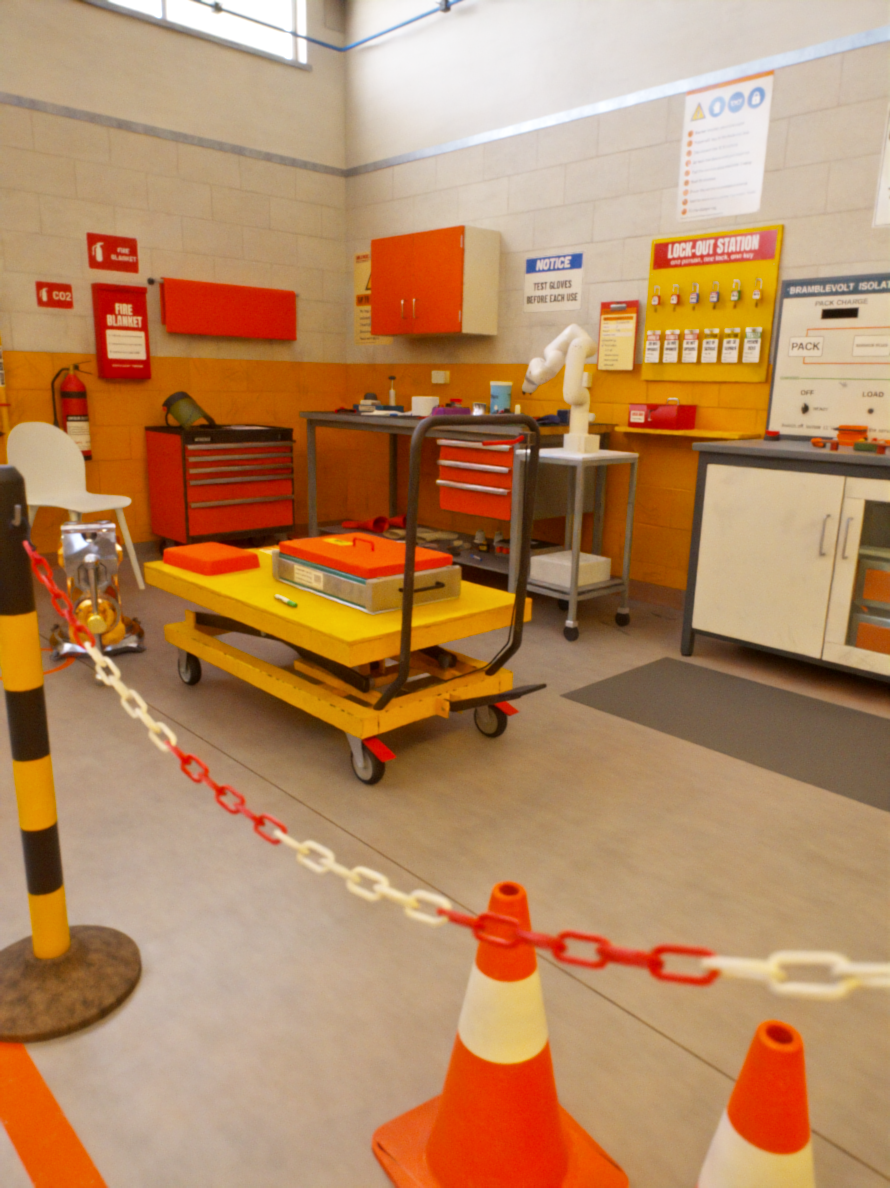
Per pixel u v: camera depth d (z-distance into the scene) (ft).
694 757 8.495
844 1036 4.871
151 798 7.429
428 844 6.791
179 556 9.597
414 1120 4.189
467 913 5.920
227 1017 4.910
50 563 15.961
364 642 7.188
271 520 17.062
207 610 13.430
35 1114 4.238
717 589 11.161
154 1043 4.707
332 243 18.773
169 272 16.428
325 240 18.638
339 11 17.763
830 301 11.347
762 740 8.913
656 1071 4.592
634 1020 4.957
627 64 13.350
